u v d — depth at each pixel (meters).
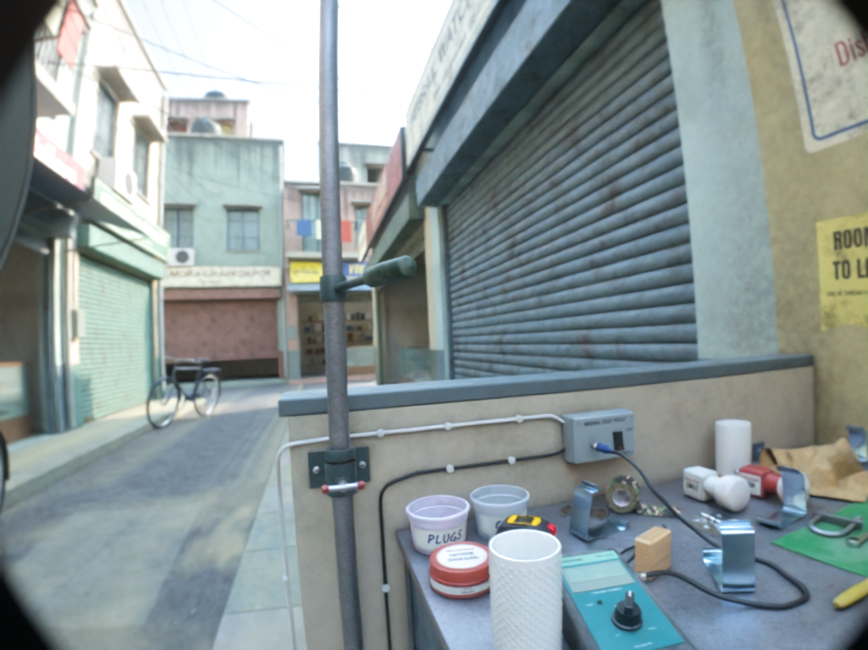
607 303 2.083
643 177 1.809
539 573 0.392
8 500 2.702
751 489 0.778
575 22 1.871
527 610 0.390
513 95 2.507
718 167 1.350
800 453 0.867
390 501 0.757
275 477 3.695
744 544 0.494
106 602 1.712
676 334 1.676
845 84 0.927
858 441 0.893
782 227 1.155
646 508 0.781
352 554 0.667
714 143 1.356
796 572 0.509
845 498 0.695
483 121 2.815
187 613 1.695
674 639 0.372
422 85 3.894
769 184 1.182
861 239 0.946
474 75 3.393
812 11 0.964
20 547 2.114
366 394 0.751
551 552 0.439
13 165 0.463
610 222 2.033
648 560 0.542
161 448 4.840
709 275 1.416
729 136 1.297
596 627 0.396
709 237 1.407
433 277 4.833
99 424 5.680
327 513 0.727
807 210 1.079
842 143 0.965
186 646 1.476
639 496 0.846
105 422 5.851
